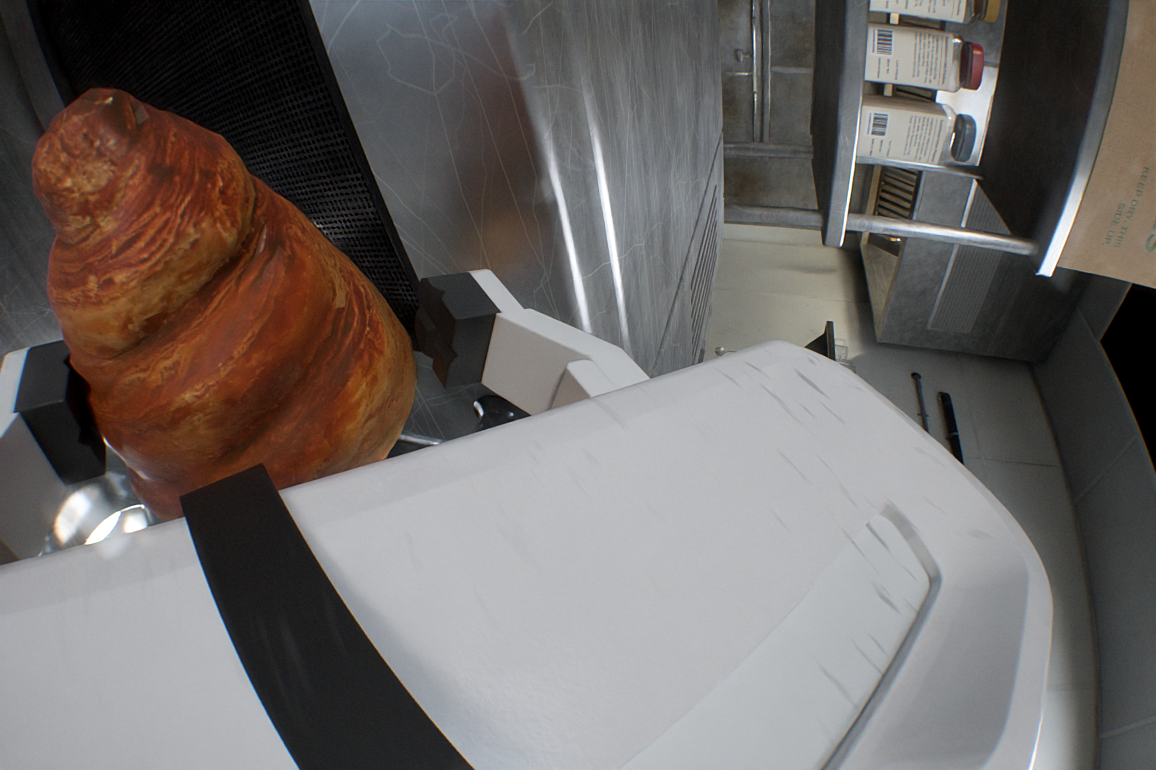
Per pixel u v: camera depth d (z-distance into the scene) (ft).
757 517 0.191
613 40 0.396
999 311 7.102
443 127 0.316
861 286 10.499
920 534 0.214
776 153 2.706
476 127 0.310
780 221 2.149
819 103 2.269
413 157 0.342
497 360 0.310
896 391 8.270
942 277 7.141
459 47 0.268
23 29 0.288
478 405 0.561
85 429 0.167
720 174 1.421
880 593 0.188
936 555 0.205
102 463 0.177
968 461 6.948
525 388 0.313
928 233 1.910
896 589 0.192
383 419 0.255
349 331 0.225
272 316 0.177
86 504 0.547
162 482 0.197
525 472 0.173
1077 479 5.834
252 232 0.167
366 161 0.356
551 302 0.413
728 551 0.174
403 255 0.423
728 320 10.337
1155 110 0.992
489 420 0.539
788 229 11.783
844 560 0.198
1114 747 2.846
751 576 0.168
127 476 0.654
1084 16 1.030
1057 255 1.643
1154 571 3.461
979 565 0.193
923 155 1.932
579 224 0.376
